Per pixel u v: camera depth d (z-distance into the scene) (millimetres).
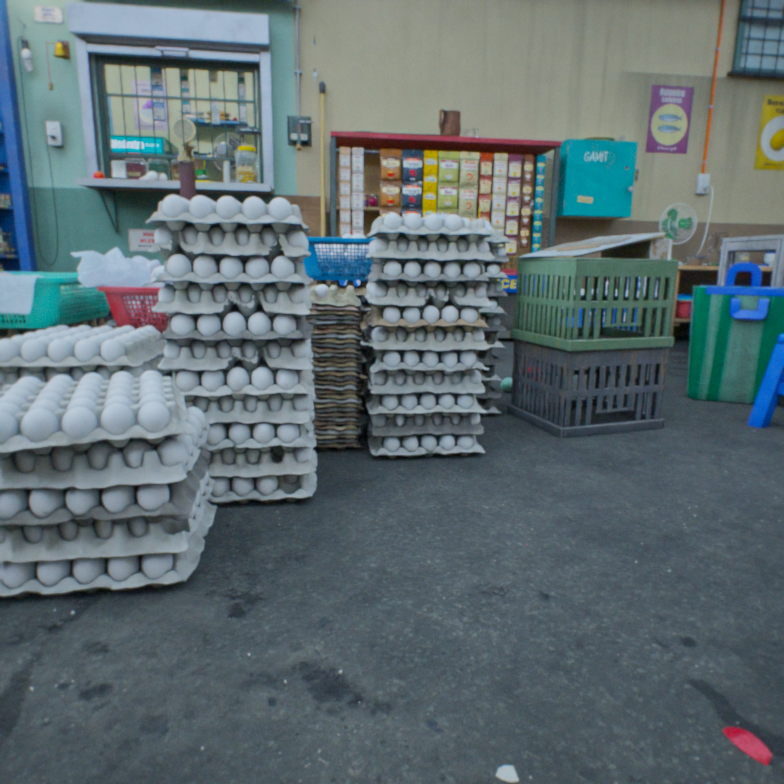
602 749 606
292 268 1123
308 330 1274
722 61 3877
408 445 1478
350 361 1486
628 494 1286
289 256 1109
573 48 3742
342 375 1486
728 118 3963
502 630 801
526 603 866
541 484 1336
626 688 695
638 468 1453
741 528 1127
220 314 1146
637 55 3801
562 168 3729
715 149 3997
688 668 731
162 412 843
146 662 726
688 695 685
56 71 3408
